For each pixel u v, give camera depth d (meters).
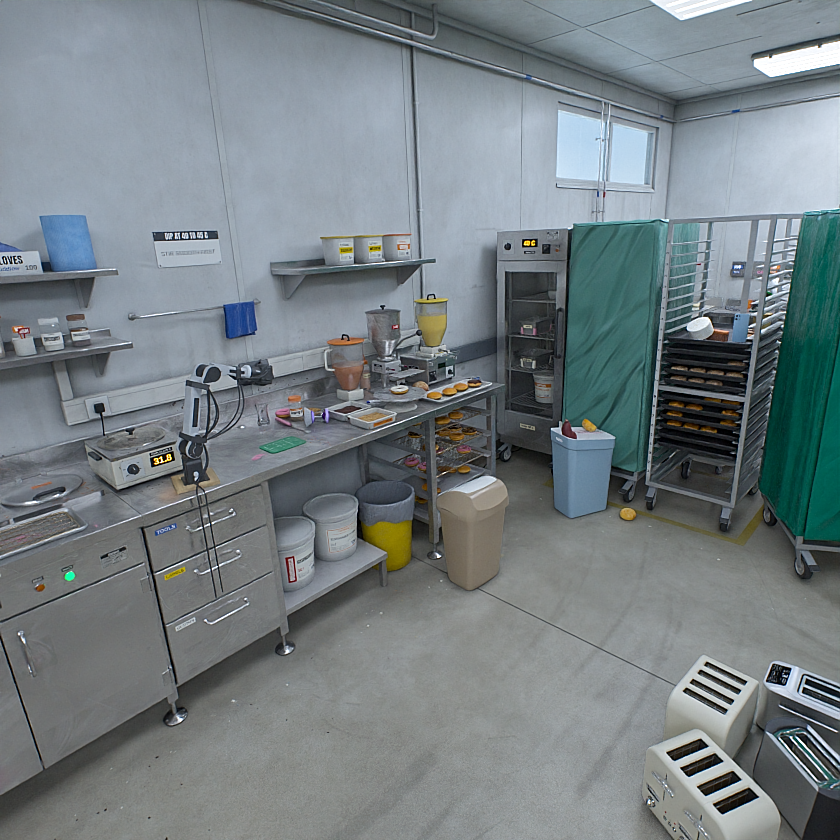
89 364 2.313
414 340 3.621
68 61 2.077
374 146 3.163
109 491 2.048
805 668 2.267
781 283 3.214
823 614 2.572
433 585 2.916
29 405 2.186
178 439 2.056
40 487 1.990
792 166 5.330
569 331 3.664
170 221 2.441
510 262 3.915
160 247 2.428
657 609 2.656
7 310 2.081
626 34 3.784
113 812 1.811
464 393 3.032
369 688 2.265
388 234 3.152
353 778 1.889
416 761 1.940
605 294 3.423
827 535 2.727
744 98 5.457
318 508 2.812
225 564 2.109
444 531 2.848
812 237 2.763
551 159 4.443
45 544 1.693
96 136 2.184
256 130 2.647
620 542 3.238
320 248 3.026
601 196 5.125
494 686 2.247
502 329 4.106
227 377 2.721
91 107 2.155
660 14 3.455
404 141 3.316
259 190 2.713
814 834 1.600
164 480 2.123
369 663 2.399
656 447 3.759
